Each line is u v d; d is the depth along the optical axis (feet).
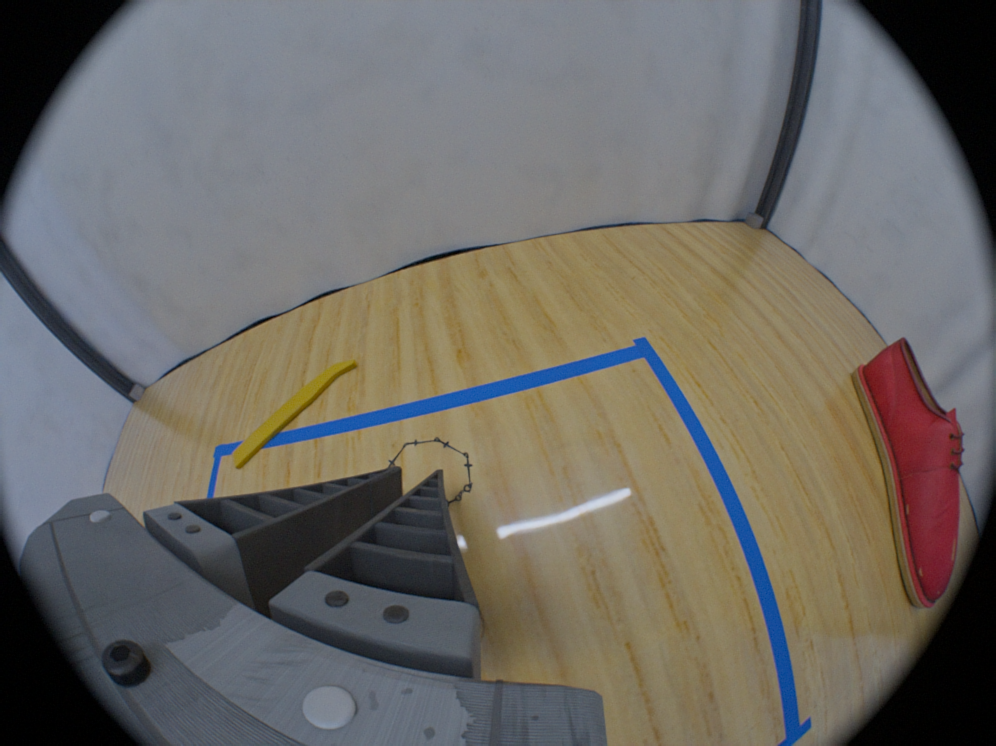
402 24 0.407
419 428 0.653
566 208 1.070
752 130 0.729
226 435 0.700
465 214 1.036
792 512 0.357
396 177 0.848
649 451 0.541
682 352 0.687
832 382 0.508
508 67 0.573
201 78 0.253
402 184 0.878
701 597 0.327
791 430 0.474
